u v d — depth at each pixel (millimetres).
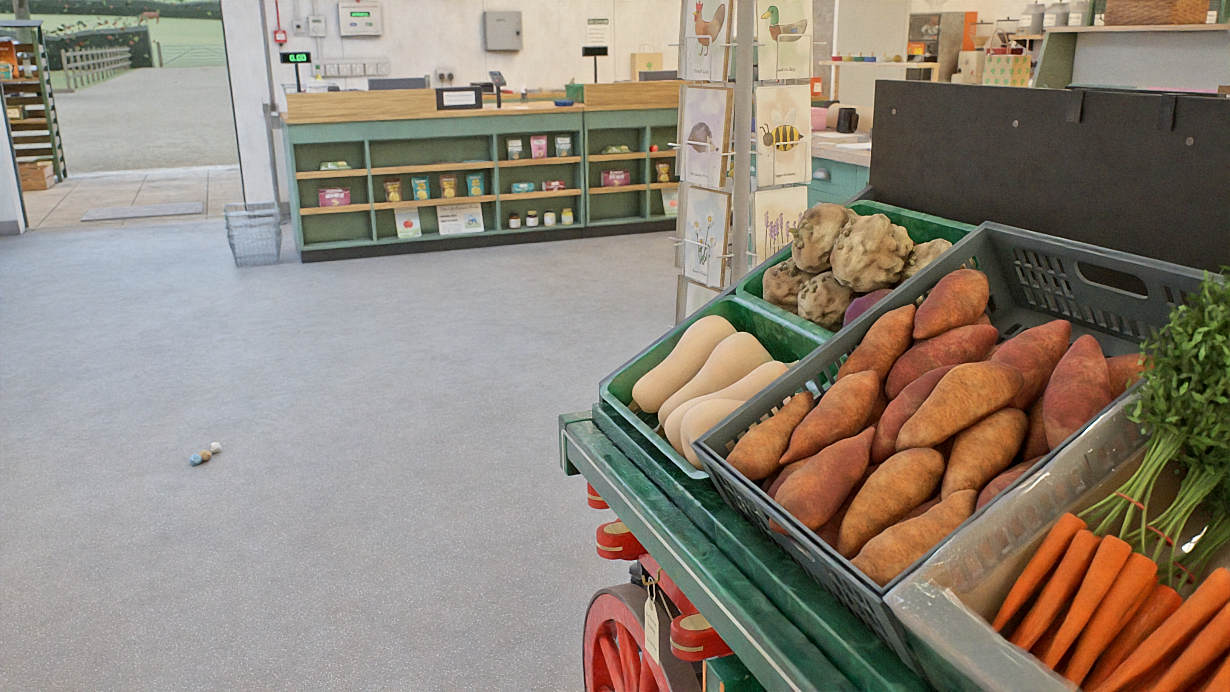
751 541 1198
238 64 7625
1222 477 874
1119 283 1282
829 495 1095
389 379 4132
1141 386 873
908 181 1656
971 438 1071
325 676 2211
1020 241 1264
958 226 1483
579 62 8574
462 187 6636
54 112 10324
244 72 7655
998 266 1344
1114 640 850
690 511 1321
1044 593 865
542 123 6571
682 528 1296
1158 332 1147
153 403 3900
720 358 1494
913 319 1250
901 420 1137
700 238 1978
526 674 2206
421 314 5097
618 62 8699
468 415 3724
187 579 2619
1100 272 1309
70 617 2454
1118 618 826
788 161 1907
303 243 6366
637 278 5779
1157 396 863
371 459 3348
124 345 4654
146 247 6874
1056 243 1205
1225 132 1122
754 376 1411
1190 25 4524
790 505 1096
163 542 2815
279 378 4166
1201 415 825
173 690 2172
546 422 3645
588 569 2636
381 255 6463
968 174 1520
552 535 2819
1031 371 1114
